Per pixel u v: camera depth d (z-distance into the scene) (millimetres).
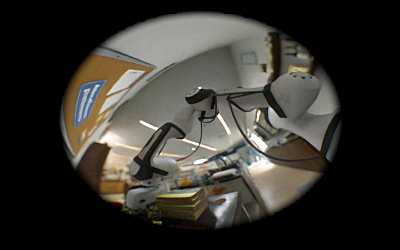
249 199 278
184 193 170
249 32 253
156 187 201
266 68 632
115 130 1590
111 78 147
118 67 126
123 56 93
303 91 69
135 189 138
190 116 320
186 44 262
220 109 2209
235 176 477
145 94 1232
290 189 404
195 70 1153
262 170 2012
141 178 124
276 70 547
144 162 151
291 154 840
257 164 3482
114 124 1439
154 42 122
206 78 1343
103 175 1731
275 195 463
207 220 59
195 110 333
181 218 70
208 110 324
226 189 383
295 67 333
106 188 1213
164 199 133
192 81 1326
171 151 3822
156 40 116
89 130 259
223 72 1300
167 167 204
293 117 128
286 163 1063
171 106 1661
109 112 492
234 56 965
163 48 198
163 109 1656
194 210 89
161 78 1101
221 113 2372
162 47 184
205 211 100
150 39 98
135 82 433
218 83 1501
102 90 157
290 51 266
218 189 419
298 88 73
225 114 2473
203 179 624
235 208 87
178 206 105
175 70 1059
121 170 2836
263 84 1020
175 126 262
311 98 67
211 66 1147
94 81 89
